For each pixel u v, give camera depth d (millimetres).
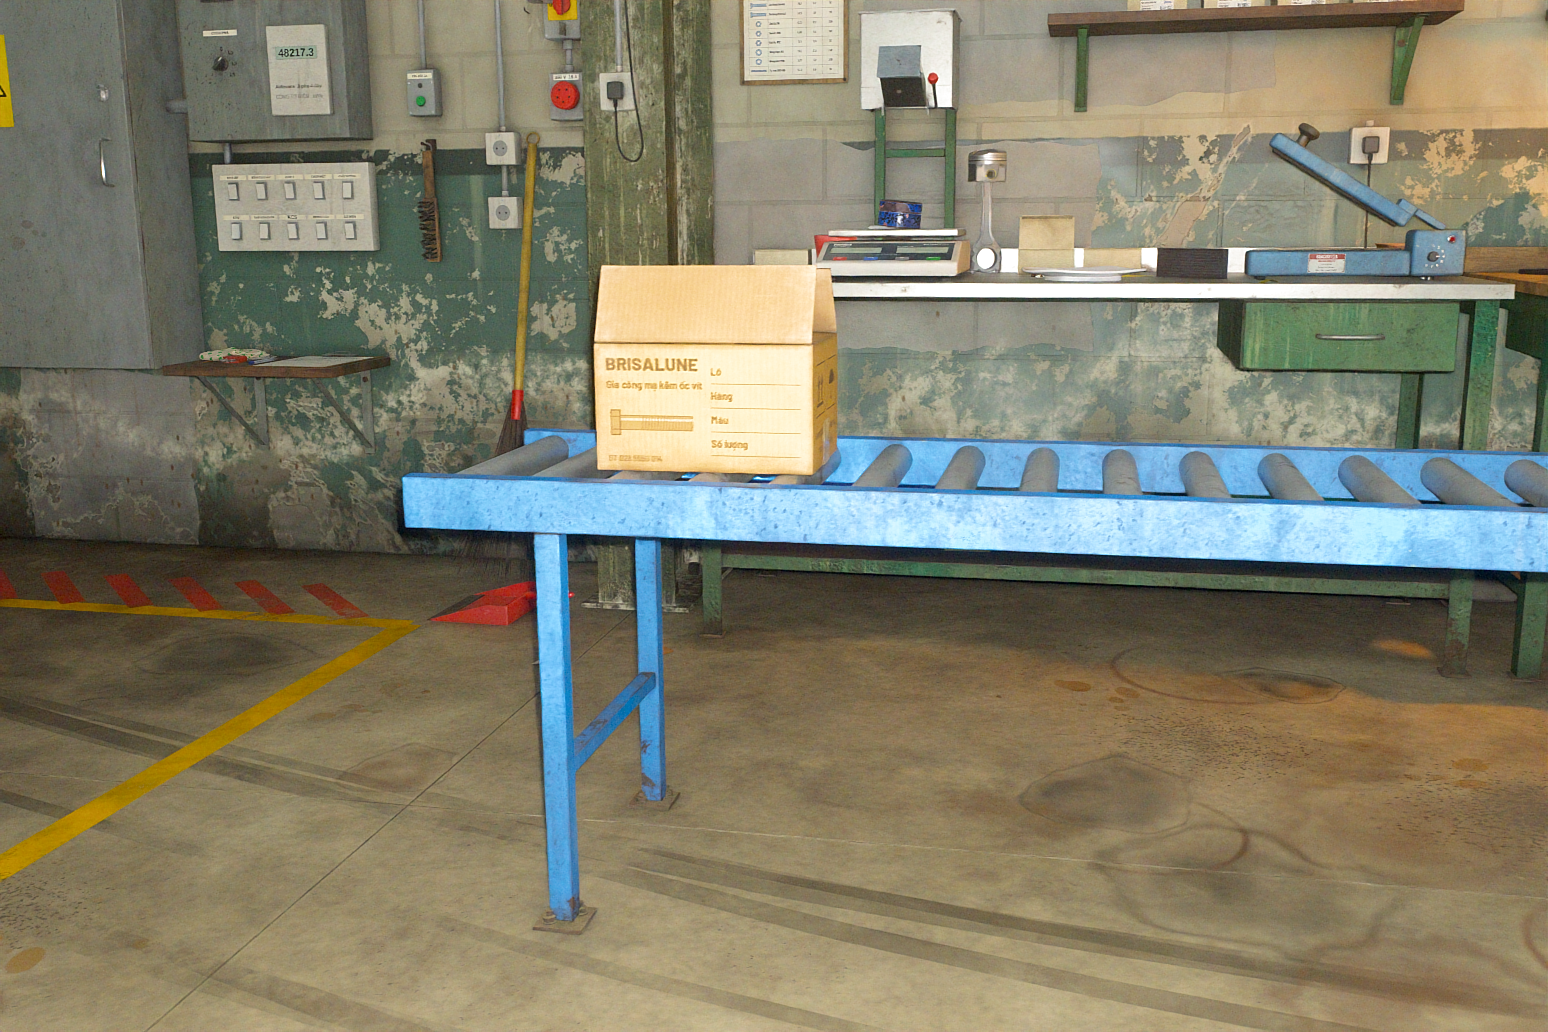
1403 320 2933
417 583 3901
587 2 3361
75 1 3831
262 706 2912
